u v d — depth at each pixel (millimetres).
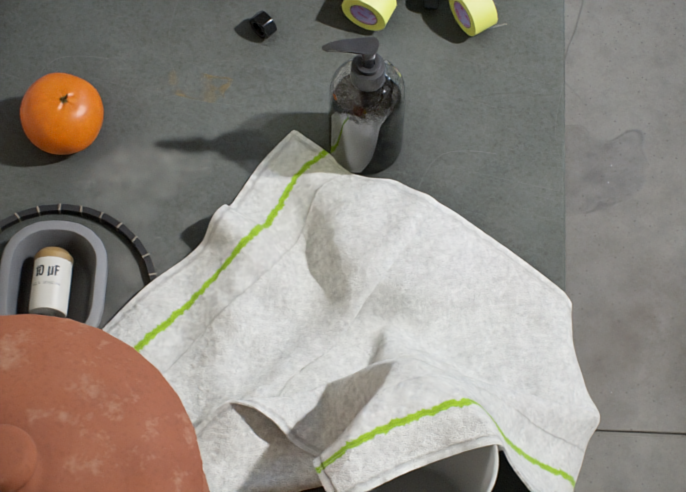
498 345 1831
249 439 1781
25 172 1907
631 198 2853
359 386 1757
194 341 1826
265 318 1834
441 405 1645
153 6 1985
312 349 1815
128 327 1829
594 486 2672
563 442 1789
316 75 1953
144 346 1821
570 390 1820
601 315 2776
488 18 1943
